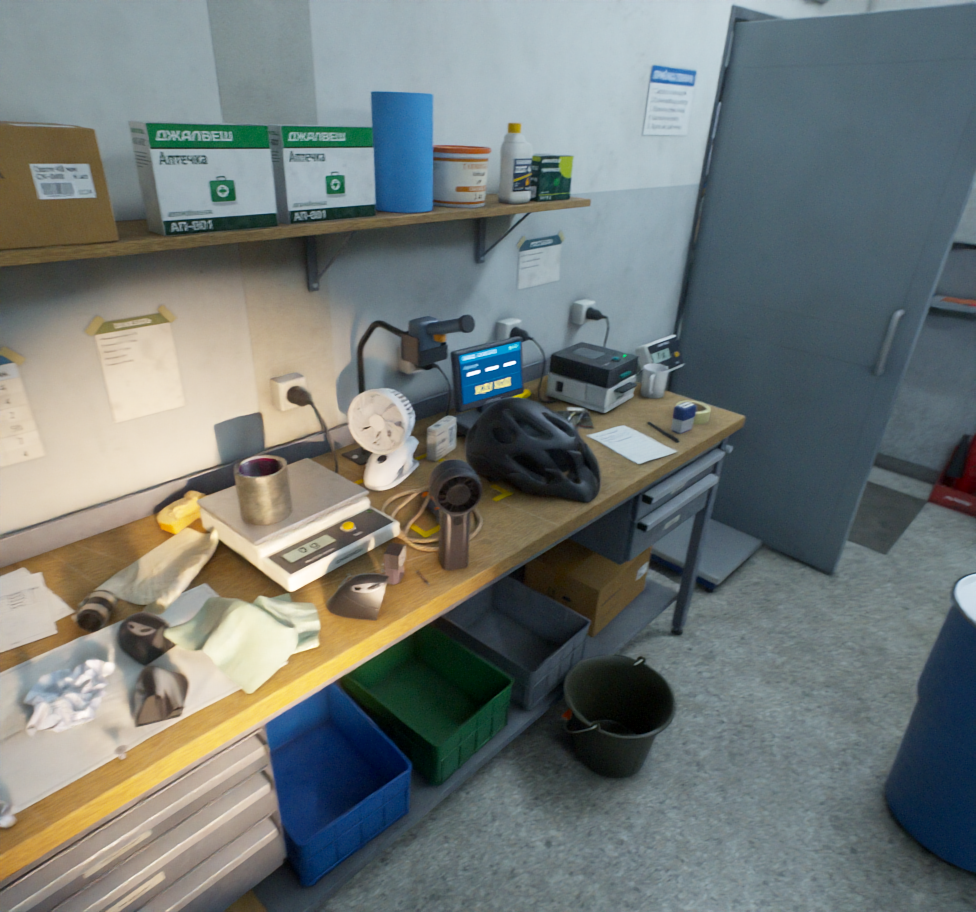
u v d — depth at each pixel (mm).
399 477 1685
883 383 2521
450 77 1686
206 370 1498
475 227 1927
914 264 2336
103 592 1190
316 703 1880
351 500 1447
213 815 1070
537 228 2118
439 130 1719
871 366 2532
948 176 2202
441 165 1554
